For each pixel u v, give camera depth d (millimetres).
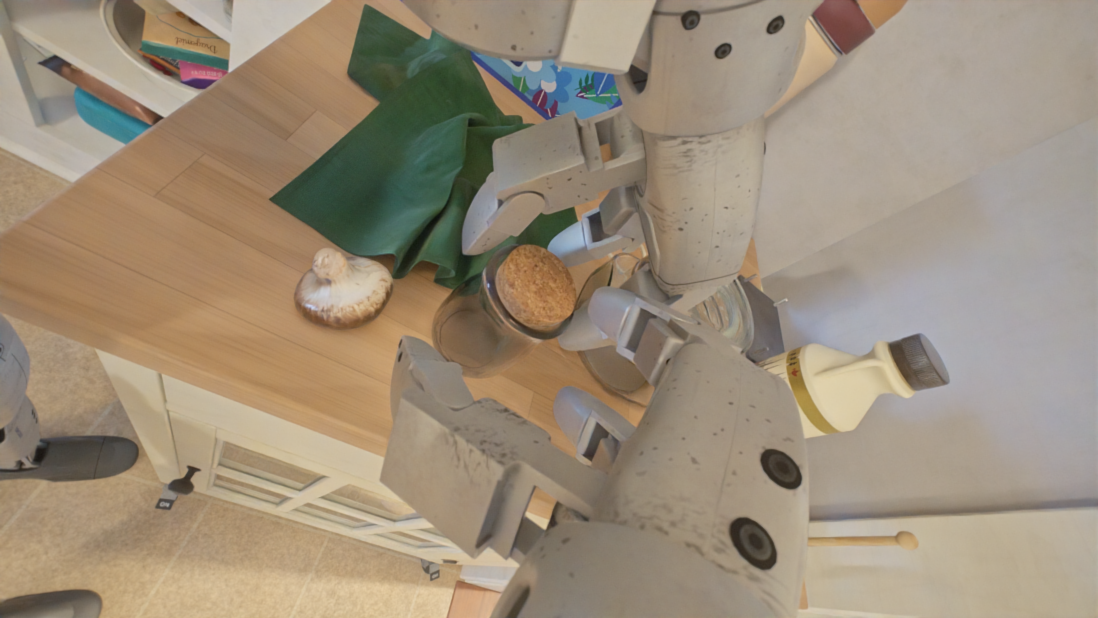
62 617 647
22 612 620
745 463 83
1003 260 464
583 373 330
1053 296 417
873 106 495
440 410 107
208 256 213
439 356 141
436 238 268
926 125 500
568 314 223
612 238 250
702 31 95
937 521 391
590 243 256
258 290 220
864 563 419
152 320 189
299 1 509
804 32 120
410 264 269
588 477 100
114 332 181
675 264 166
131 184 206
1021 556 341
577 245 260
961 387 440
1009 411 402
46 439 698
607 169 154
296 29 303
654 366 155
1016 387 406
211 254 214
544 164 156
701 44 98
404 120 316
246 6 539
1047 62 434
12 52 670
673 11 93
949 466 417
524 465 97
